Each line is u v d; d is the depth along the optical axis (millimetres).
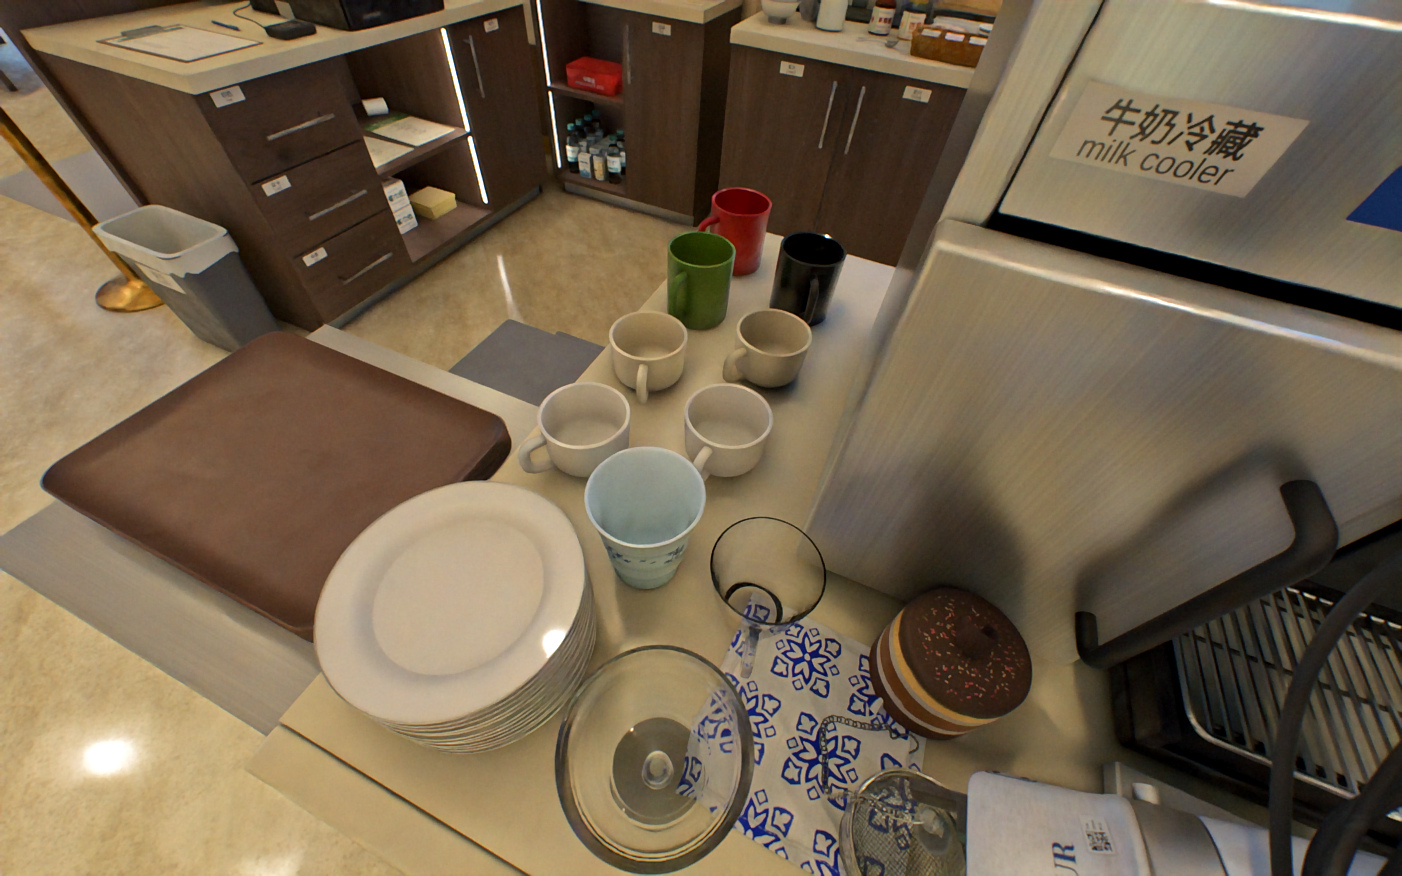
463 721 285
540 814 331
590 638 372
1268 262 206
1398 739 359
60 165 2613
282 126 1515
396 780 338
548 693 326
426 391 630
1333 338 194
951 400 273
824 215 2018
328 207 1679
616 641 404
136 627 481
